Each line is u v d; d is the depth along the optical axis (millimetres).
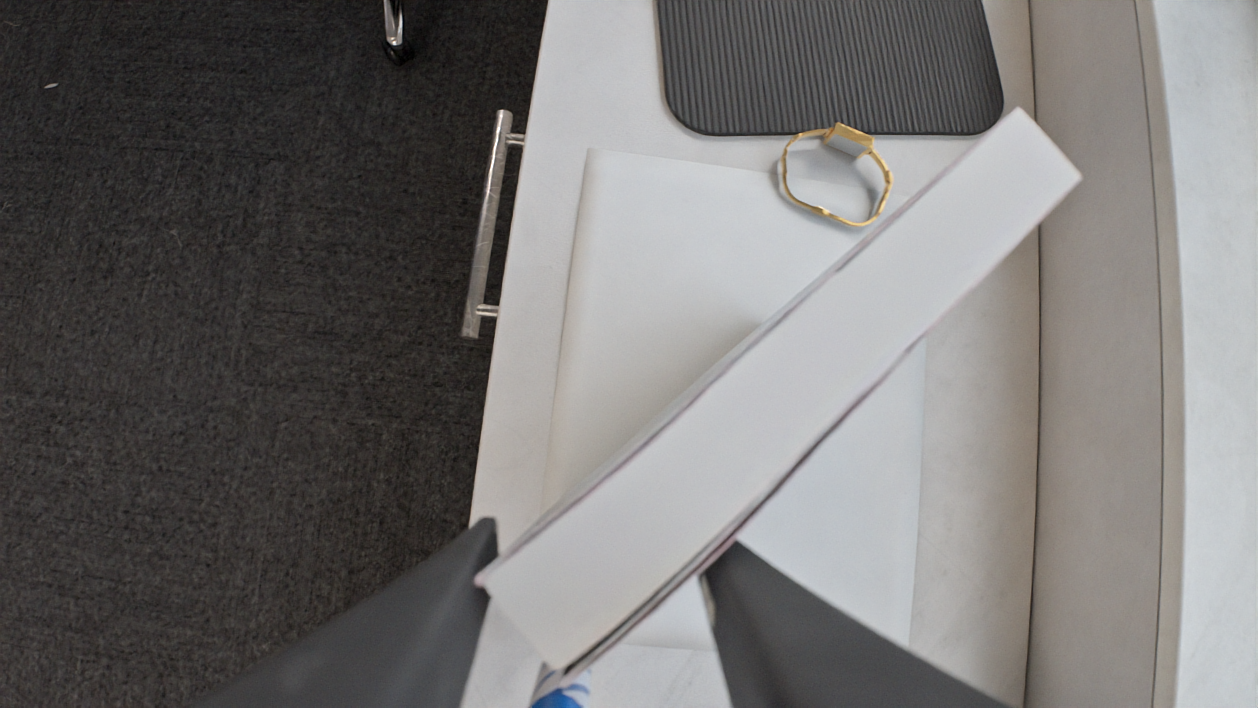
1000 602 322
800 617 86
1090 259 312
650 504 105
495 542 123
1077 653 288
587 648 102
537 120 334
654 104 341
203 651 1040
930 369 335
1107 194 302
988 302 344
